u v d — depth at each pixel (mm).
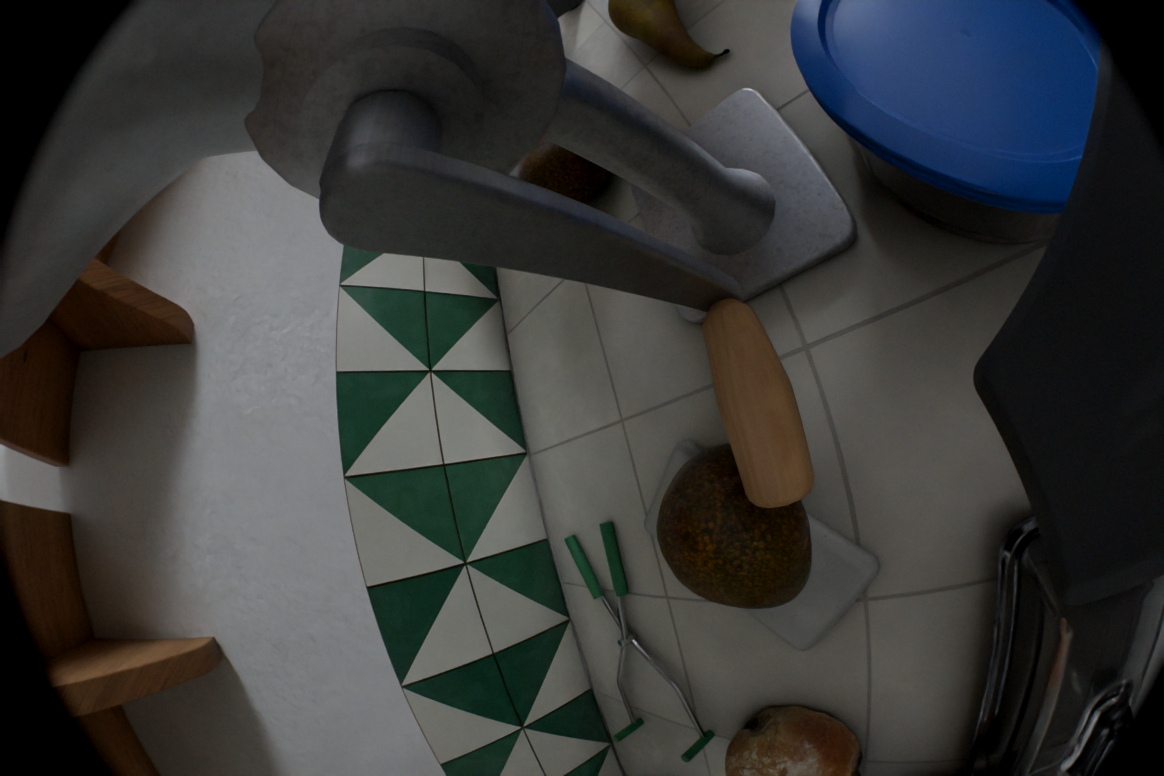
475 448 348
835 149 141
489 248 63
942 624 106
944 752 74
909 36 53
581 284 307
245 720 109
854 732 127
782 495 96
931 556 119
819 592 154
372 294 316
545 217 59
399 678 217
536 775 240
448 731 218
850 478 155
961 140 57
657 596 256
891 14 53
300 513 223
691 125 199
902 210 122
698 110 202
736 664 200
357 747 163
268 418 225
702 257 205
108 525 83
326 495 244
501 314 431
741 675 196
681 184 138
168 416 154
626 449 276
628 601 280
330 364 277
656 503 240
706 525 126
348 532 246
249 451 206
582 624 332
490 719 247
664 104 223
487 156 77
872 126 77
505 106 63
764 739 142
